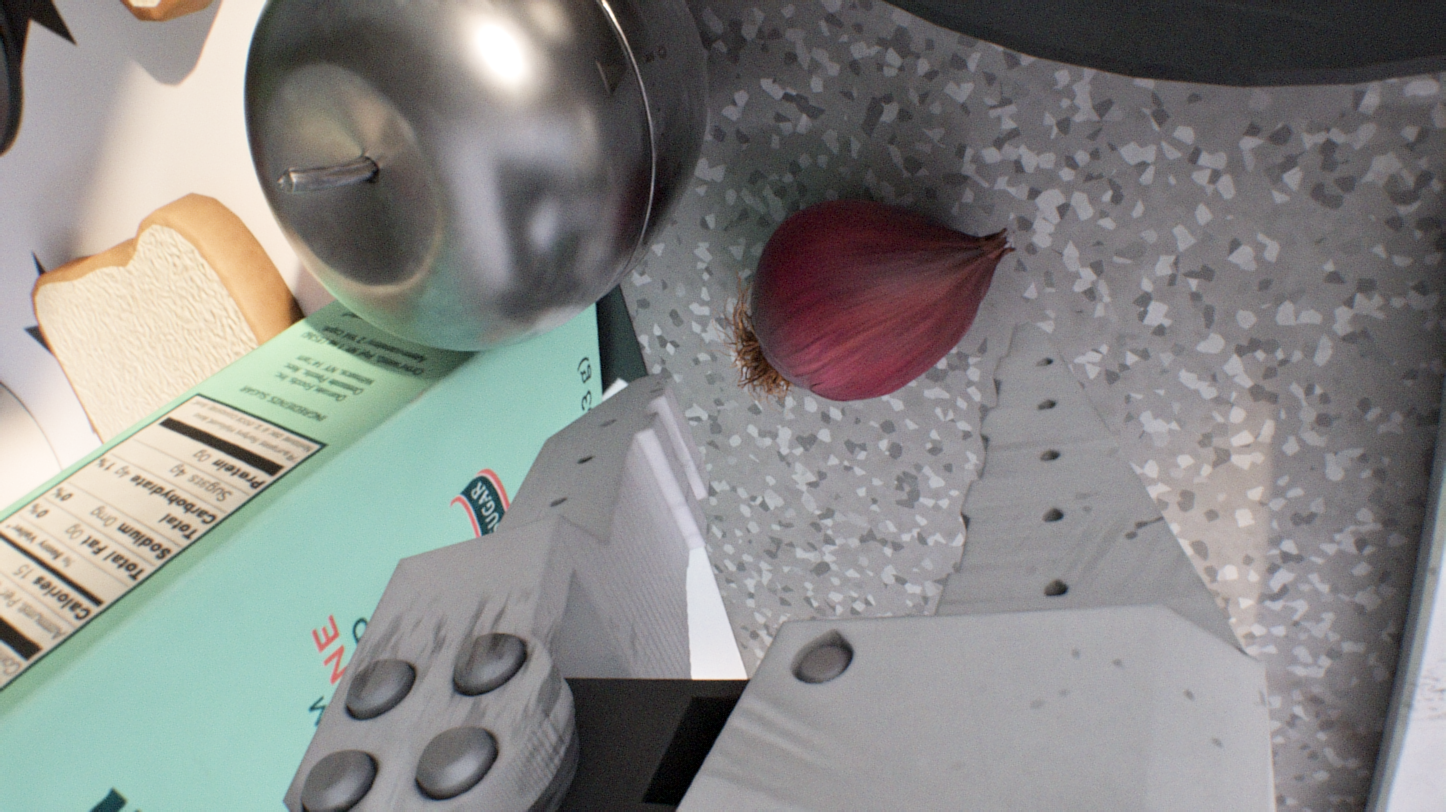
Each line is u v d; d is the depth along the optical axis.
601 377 0.206
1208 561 0.163
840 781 0.062
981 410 0.170
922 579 0.193
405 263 0.128
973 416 0.171
